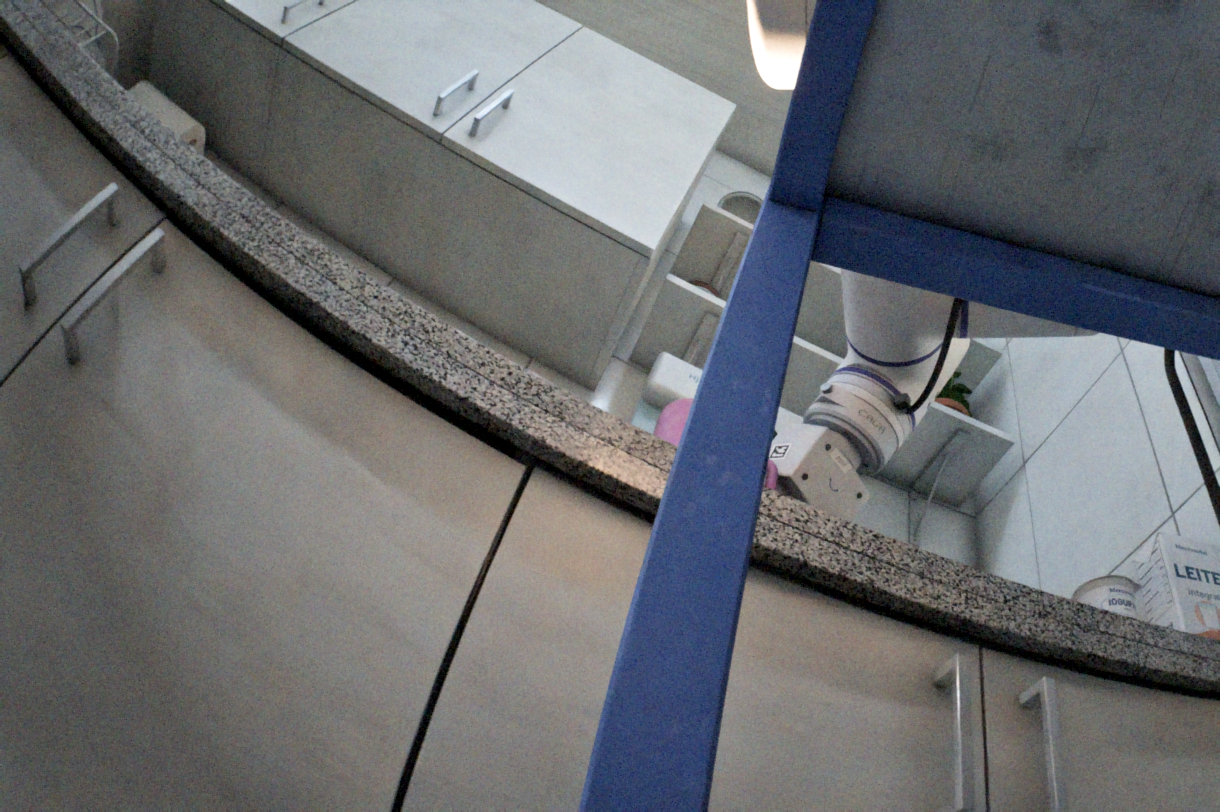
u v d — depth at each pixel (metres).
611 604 0.486
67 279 0.326
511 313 1.297
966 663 0.560
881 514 1.516
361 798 0.263
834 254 0.437
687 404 0.698
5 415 0.217
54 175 0.359
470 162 1.171
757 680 0.497
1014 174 0.447
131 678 0.200
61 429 0.259
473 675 0.380
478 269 1.259
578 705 0.408
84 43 0.492
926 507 1.524
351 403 0.474
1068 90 0.425
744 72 2.231
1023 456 1.597
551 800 0.341
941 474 1.601
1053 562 1.305
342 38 1.165
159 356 0.368
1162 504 1.130
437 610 0.400
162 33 1.023
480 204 1.204
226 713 0.239
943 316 0.780
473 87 1.291
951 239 0.446
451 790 0.307
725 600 0.213
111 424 0.300
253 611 0.304
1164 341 0.462
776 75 0.581
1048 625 0.650
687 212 1.993
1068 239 0.464
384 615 0.371
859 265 0.440
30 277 0.278
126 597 0.234
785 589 0.580
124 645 0.210
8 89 0.340
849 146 0.440
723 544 0.230
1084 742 0.579
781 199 0.423
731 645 0.200
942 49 0.416
